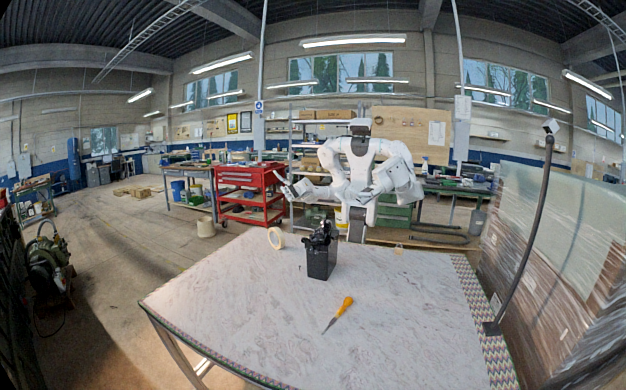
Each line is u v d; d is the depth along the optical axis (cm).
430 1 291.3
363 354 46.3
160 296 59.3
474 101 410.7
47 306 60.4
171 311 53.9
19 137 190.1
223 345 46.1
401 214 218.7
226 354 43.3
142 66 548.3
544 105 331.0
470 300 61.3
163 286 65.0
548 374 21.3
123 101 638.7
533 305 43.3
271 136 615.3
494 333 43.1
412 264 88.6
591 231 24.8
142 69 552.0
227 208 338.5
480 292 64.2
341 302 67.2
